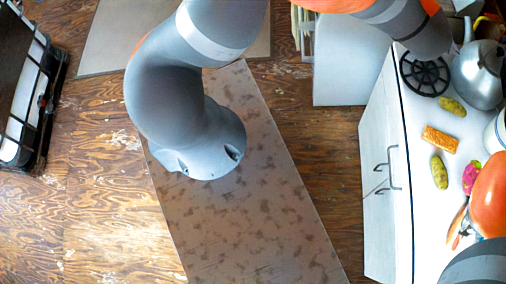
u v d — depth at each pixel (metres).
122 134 2.030
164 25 0.551
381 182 1.275
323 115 1.925
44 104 2.016
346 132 1.881
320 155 1.858
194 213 0.971
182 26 0.495
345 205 1.762
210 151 0.878
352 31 1.222
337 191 1.789
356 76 1.565
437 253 0.816
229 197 0.975
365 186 1.607
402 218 0.972
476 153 0.884
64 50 2.207
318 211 1.768
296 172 0.976
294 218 0.938
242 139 0.993
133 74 0.620
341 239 1.710
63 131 2.096
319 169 1.835
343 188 1.790
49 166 2.029
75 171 1.993
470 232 0.615
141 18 2.299
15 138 1.703
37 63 1.866
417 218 0.854
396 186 1.051
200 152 0.857
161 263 1.766
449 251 0.812
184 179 1.005
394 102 1.055
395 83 1.029
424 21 0.544
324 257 0.896
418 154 0.906
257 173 0.988
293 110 1.959
